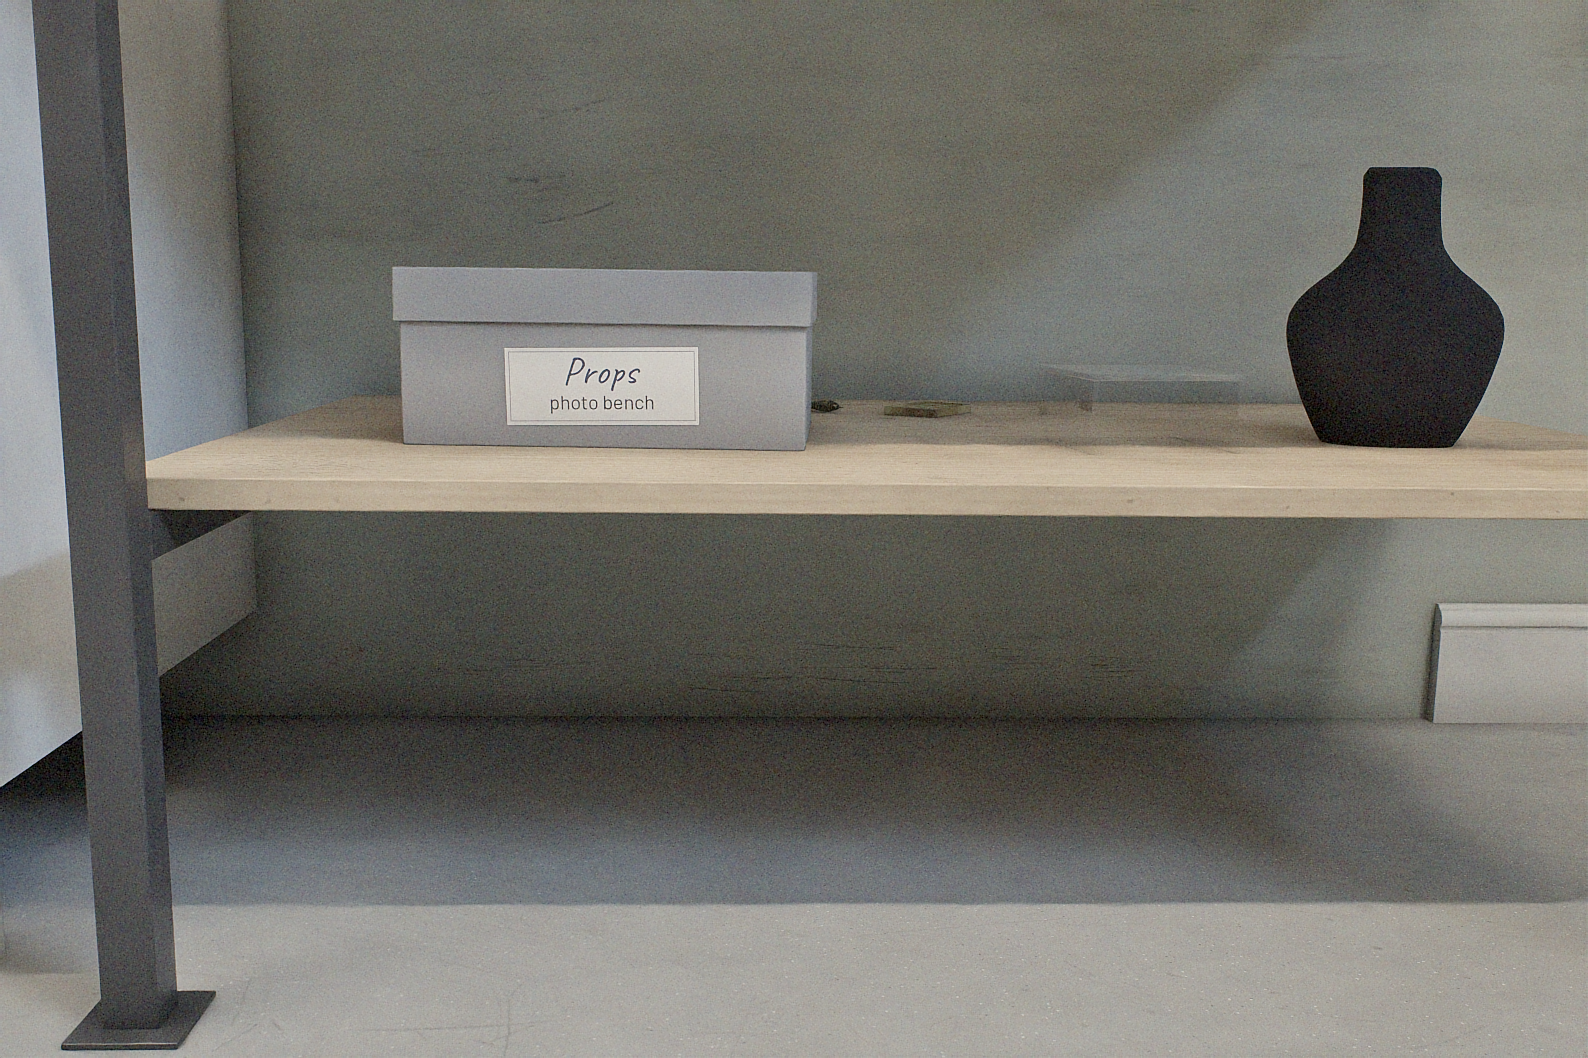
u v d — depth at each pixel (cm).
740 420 94.2
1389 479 84.7
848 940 93.0
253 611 136.4
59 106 72.2
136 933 79.3
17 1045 79.2
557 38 128.8
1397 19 130.9
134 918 79.2
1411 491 81.7
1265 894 100.7
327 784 119.8
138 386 77.0
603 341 93.6
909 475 83.7
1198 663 140.2
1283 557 138.7
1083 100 131.2
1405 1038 81.8
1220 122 131.9
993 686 139.9
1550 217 134.3
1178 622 139.4
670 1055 79.1
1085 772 125.1
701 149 130.8
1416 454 97.0
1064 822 113.5
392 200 130.7
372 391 133.4
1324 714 141.4
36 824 110.5
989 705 140.2
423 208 130.9
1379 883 102.8
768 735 133.9
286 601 136.3
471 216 131.1
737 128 130.6
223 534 126.9
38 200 93.0
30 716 92.5
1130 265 133.7
